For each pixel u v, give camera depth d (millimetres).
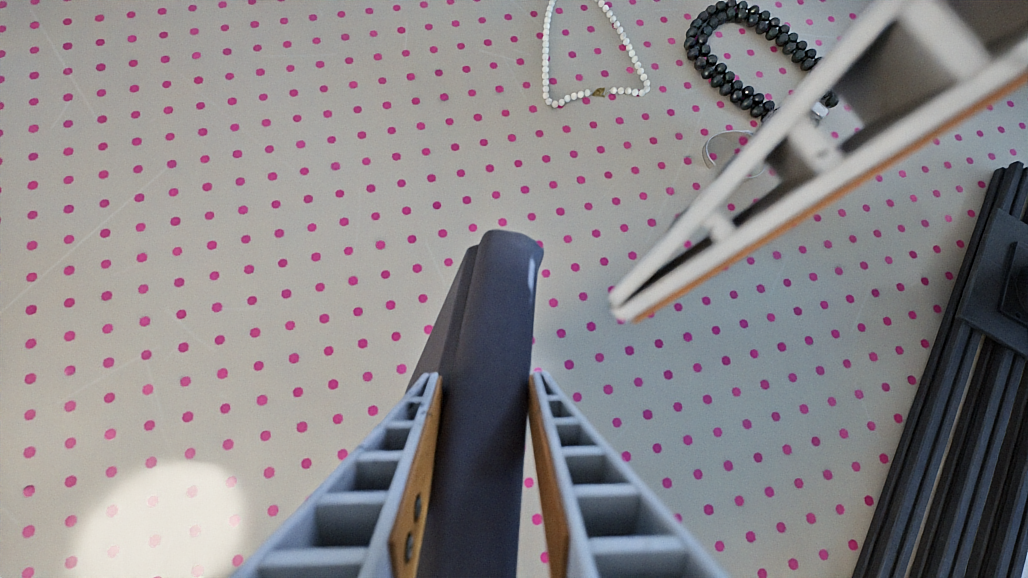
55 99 359
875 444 347
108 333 320
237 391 318
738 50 428
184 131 362
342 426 318
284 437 313
